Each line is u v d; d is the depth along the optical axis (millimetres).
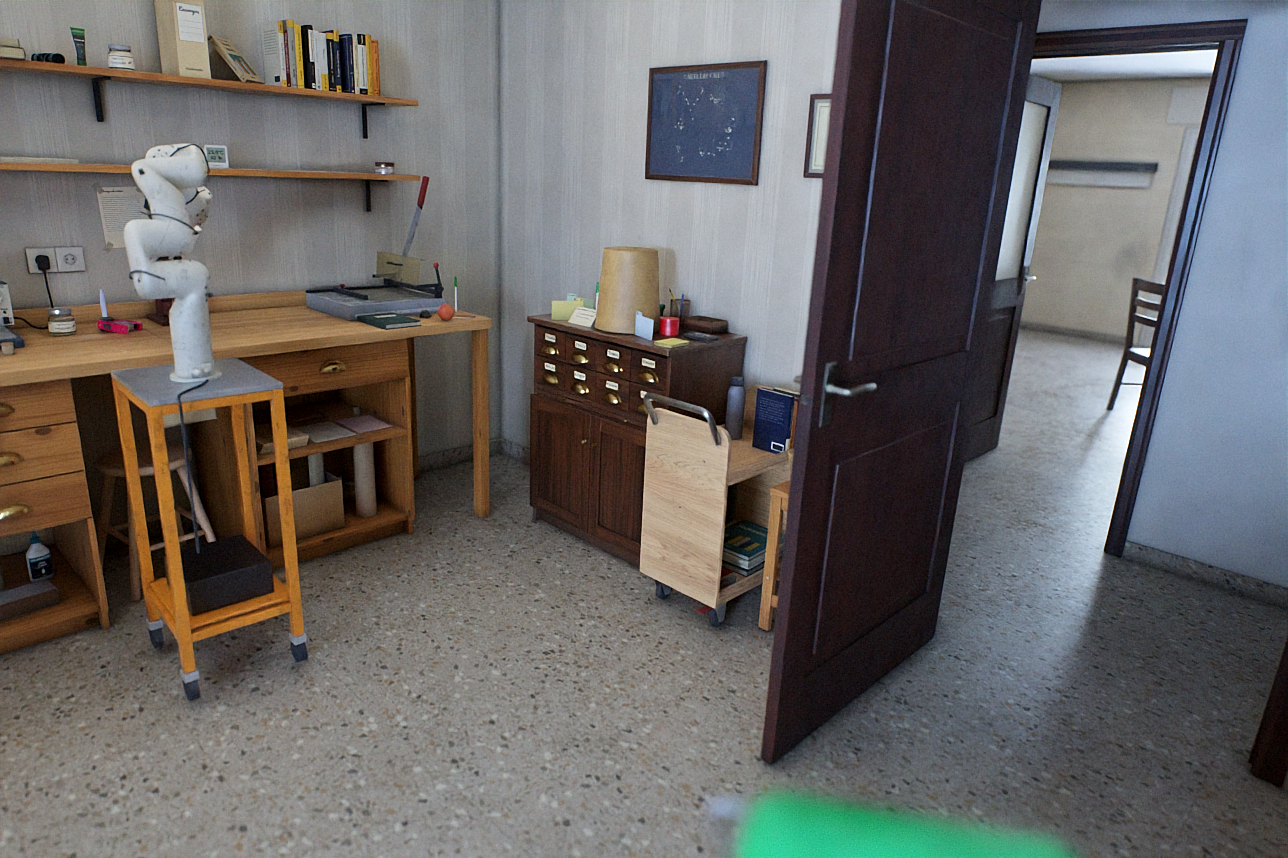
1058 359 7651
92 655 2493
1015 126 2303
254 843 1841
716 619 2803
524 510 3709
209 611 2316
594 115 3510
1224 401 3165
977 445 4691
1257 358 3067
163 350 2557
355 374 3047
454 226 3917
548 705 2370
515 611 2863
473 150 3892
